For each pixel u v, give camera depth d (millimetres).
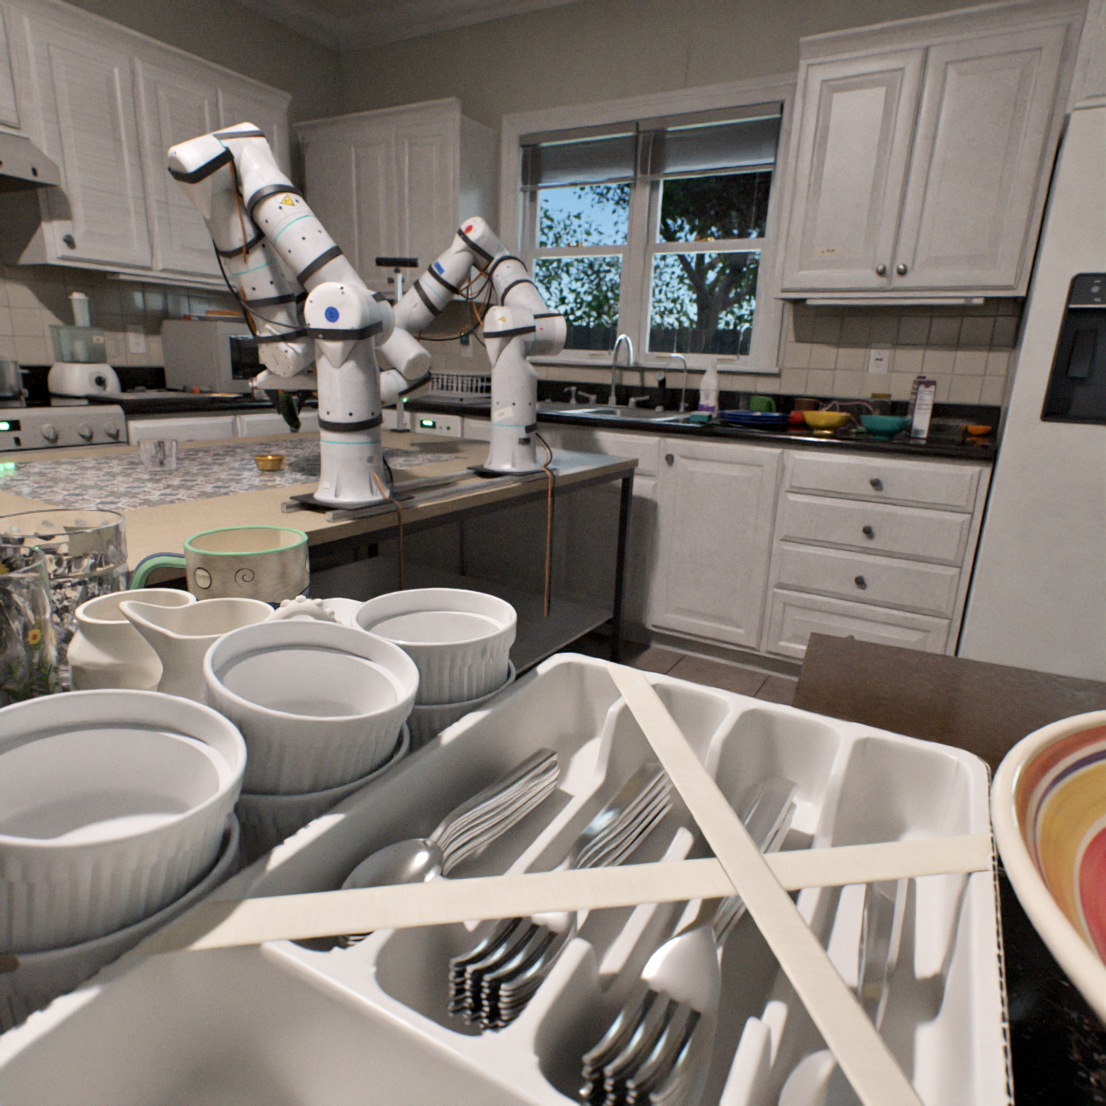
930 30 2296
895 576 2384
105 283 2993
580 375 3488
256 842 304
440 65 3524
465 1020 234
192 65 2842
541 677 413
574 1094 224
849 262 2535
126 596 447
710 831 277
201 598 496
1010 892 326
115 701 284
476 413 3066
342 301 1388
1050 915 207
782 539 2553
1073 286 1840
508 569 3172
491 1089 183
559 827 333
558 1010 208
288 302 1620
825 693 1606
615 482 2823
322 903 237
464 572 3326
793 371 3000
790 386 3018
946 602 2325
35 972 215
